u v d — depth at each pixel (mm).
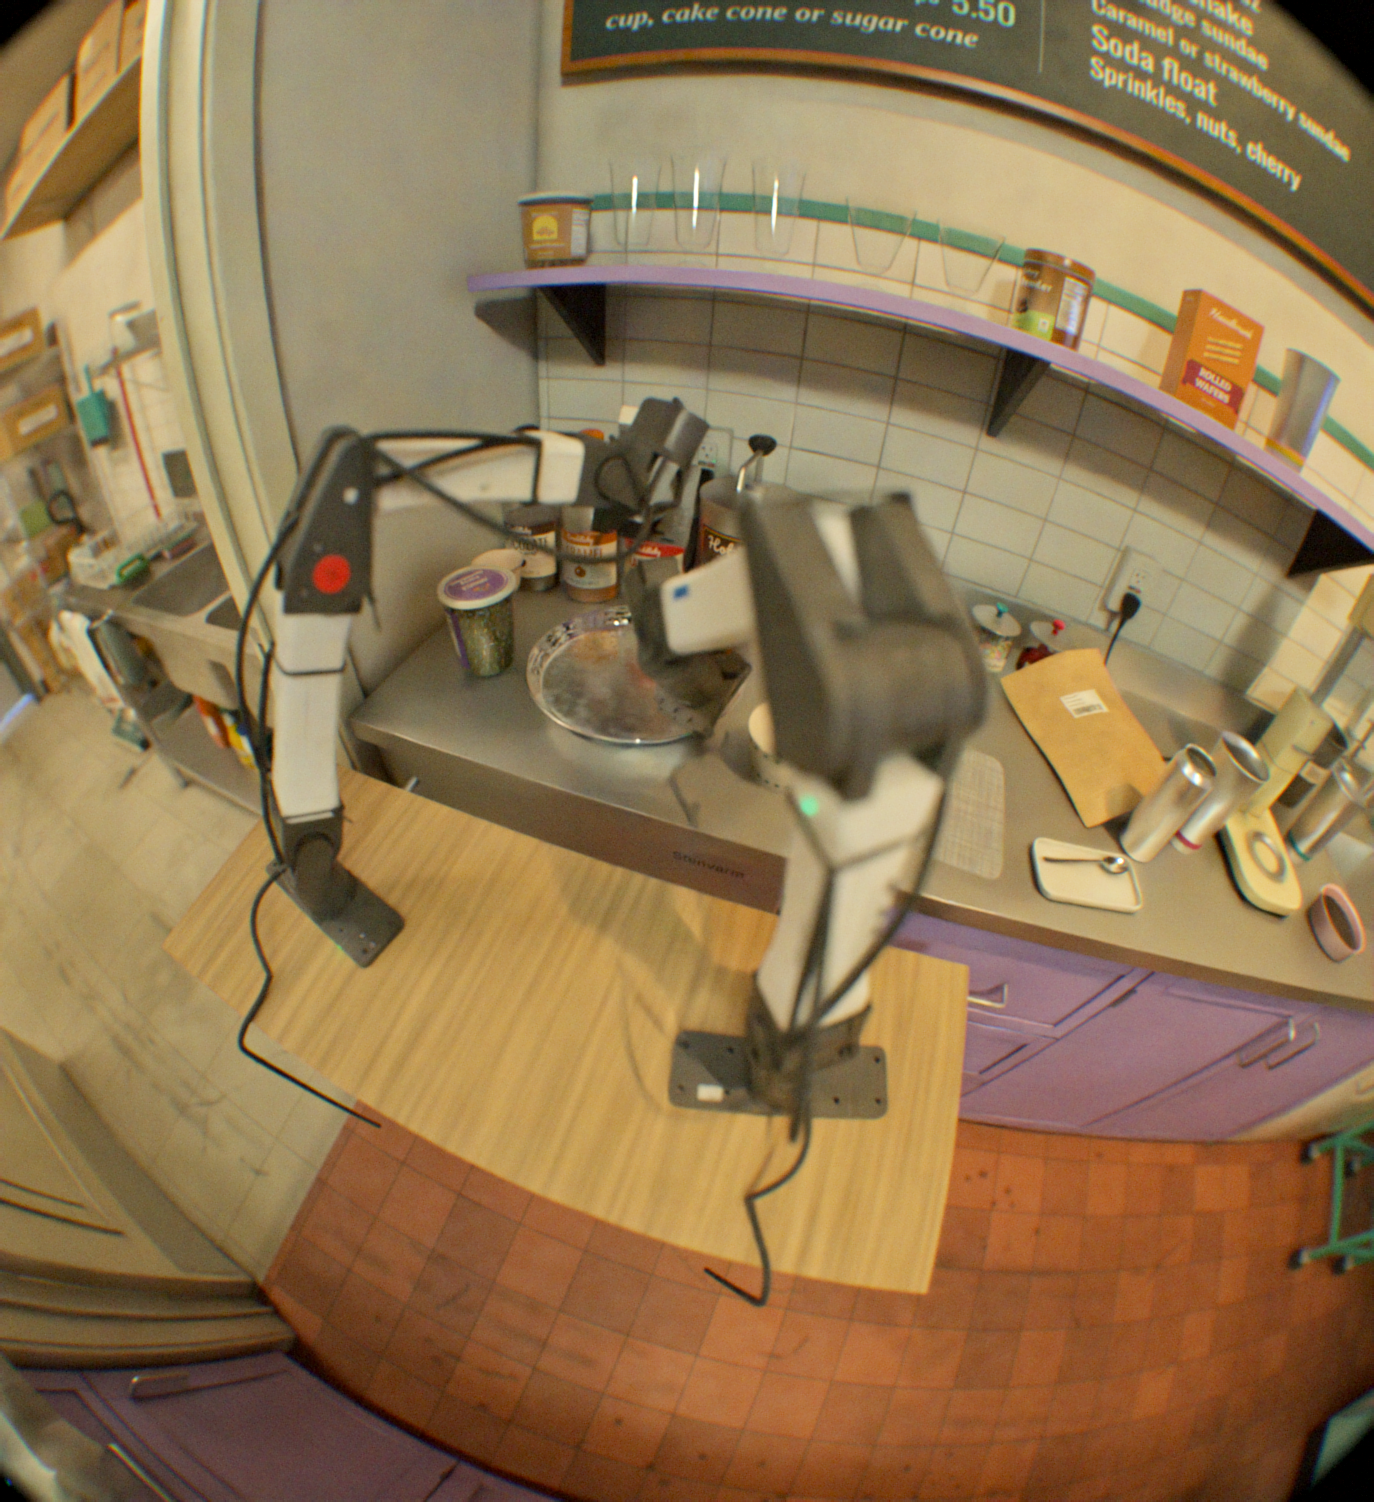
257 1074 1105
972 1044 804
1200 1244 736
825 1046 368
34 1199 363
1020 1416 557
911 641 225
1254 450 384
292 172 307
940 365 695
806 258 650
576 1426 641
